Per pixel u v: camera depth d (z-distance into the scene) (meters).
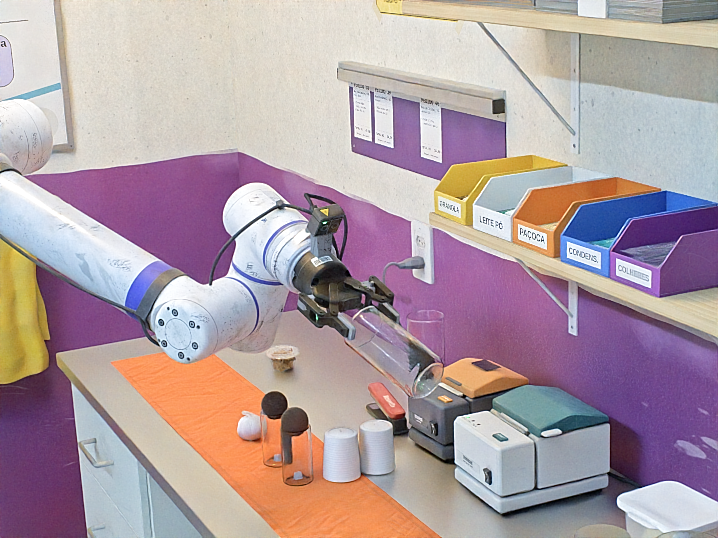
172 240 3.466
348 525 1.961
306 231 1.974
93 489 2.768
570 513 1.970
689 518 1.726
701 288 1.664
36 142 2.307
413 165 2.594
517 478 1.959
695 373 1.910
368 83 2.664
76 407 2.795
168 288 1.978
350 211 2.902
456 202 2.064
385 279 2.795
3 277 3.197
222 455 2.231
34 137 2.302
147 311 1.975
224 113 3.452
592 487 2.021
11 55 3.169
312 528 1.956
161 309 1.960
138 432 2.350
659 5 1.500
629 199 1.854
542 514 1.971
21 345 3.274
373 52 2.682
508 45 2.224
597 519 1.947
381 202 2.756
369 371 2.606
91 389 2.574
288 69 3.094
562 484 2.002
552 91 2.128
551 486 1.995
